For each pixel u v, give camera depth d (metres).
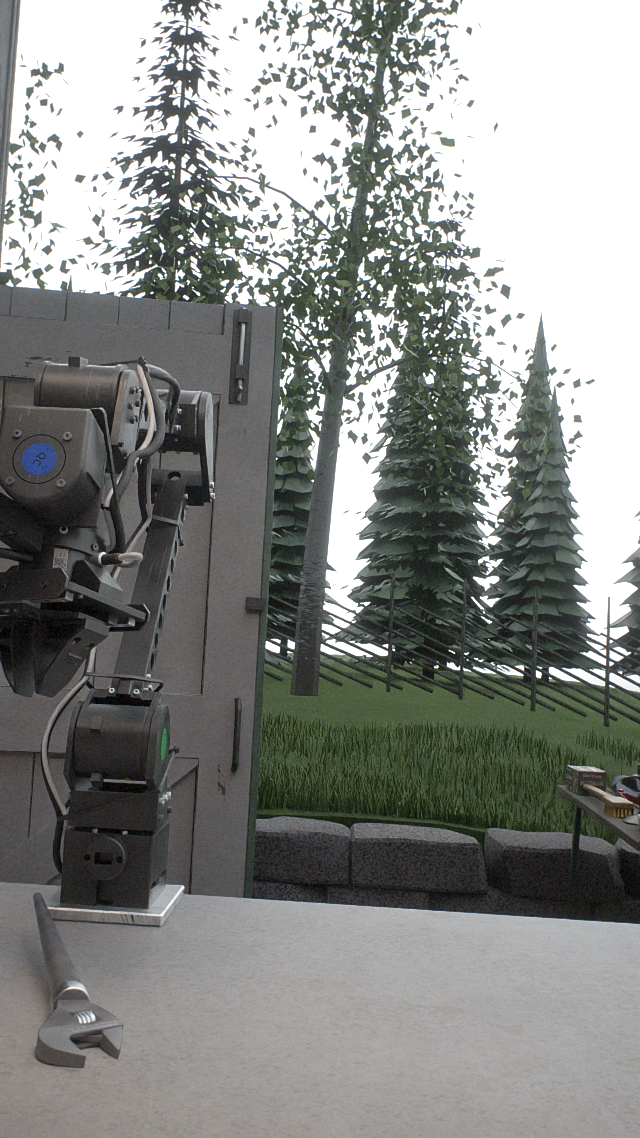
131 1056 0.650
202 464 1.191
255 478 2.161
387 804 3.609
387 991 0.798
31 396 2.136
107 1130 0.552
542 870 3.131
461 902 3.153
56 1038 0.641
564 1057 0.685
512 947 0.935
